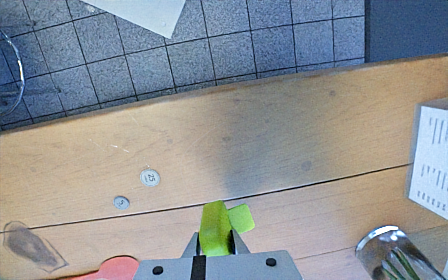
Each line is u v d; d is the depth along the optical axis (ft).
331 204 1.049
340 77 0.831
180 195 0.984
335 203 1.048
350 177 1.001
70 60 3.497
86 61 3.521
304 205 1.040
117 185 0.951
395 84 0.850
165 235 1.063
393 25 3.529
